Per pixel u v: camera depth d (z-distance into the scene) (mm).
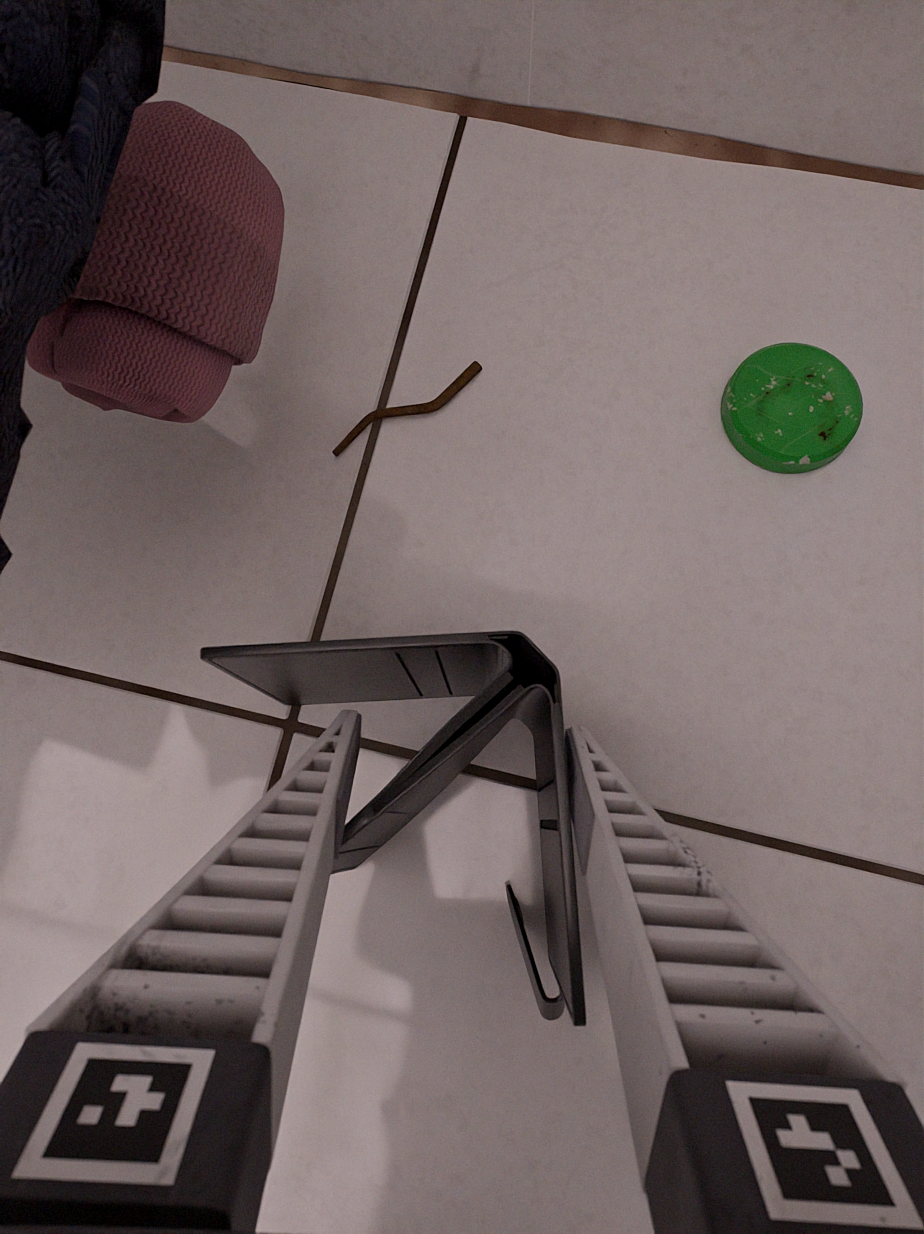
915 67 294
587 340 327
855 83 304
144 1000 127
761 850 282
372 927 281
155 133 221
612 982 155
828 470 311
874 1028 268
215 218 227
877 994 270
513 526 311
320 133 354
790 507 308
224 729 298
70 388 238
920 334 322
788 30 292
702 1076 118
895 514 306
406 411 319
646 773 289
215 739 297
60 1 144
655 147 345
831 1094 117
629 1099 138
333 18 330
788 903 277
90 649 306
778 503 309
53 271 139
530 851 284
